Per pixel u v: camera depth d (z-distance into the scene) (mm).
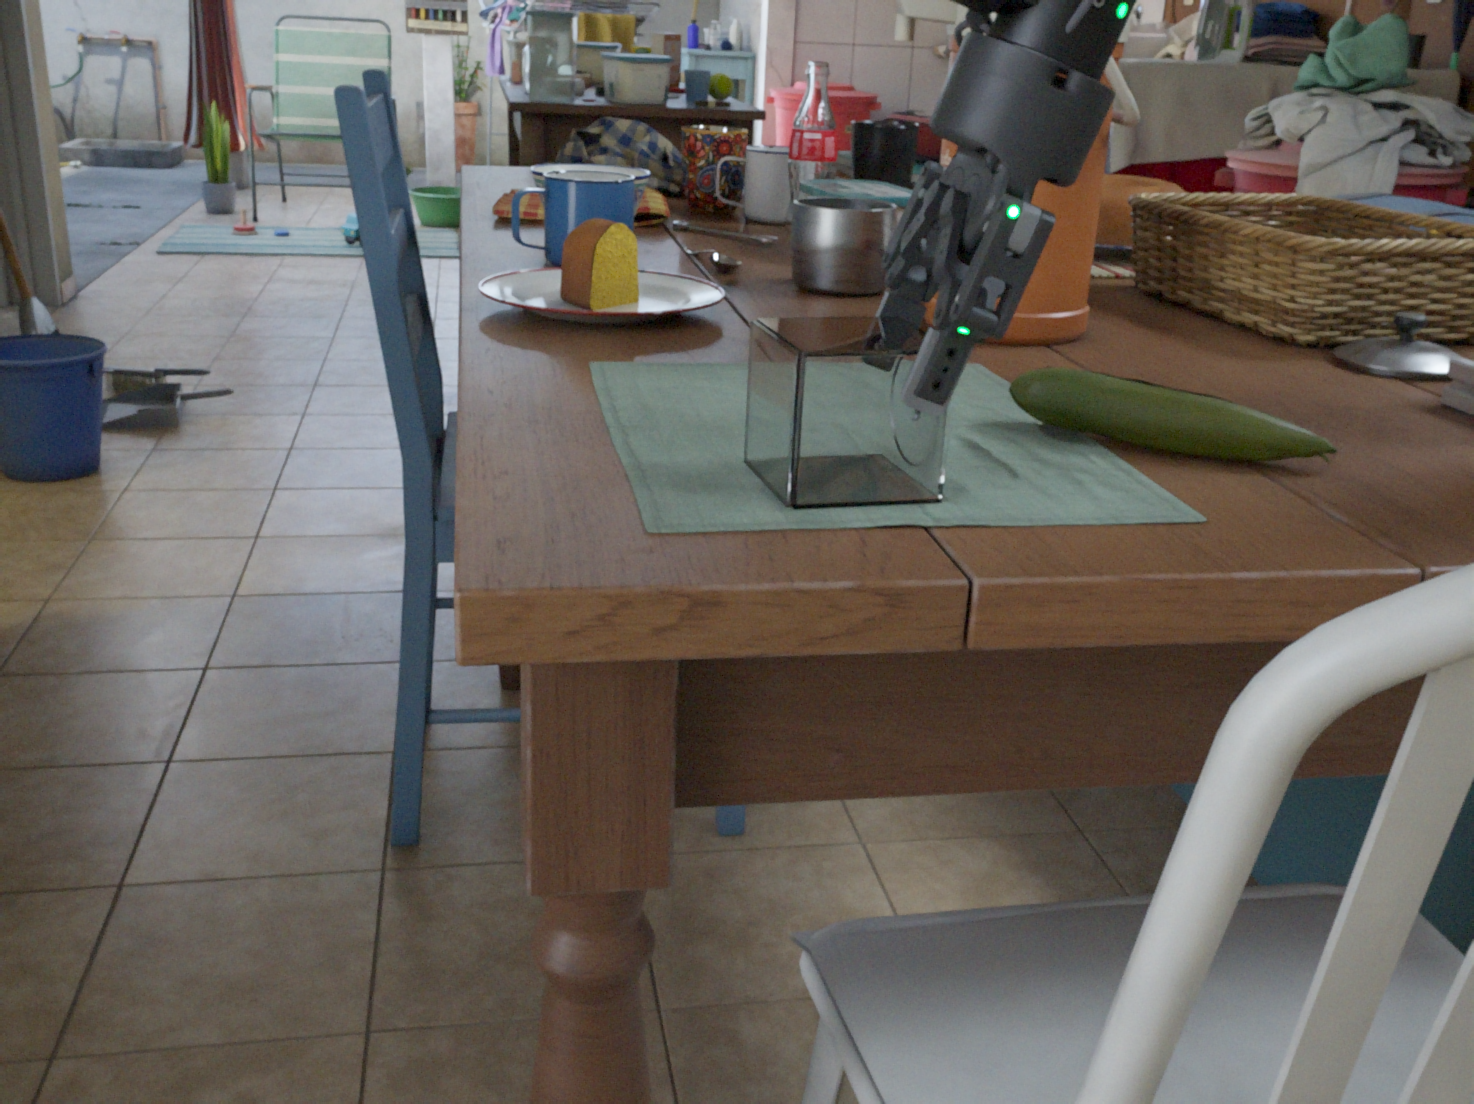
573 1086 746
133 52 8453
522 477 723
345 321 4680
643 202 1583
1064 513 705
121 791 1907
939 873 1808
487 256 1339
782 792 725
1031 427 844
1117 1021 541
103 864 1749
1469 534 705
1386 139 3498
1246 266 1141
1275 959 960
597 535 649
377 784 1951
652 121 3332
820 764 723
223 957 1592
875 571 622
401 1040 1477
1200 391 961
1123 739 749
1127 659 732
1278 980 941
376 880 1740
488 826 1863
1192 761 761
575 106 3253
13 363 2924
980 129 656
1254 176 3576
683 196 1700
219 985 1547
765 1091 1430
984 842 1881
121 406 3608
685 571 612
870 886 1774
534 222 1550
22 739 2026
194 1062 1436
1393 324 1107
